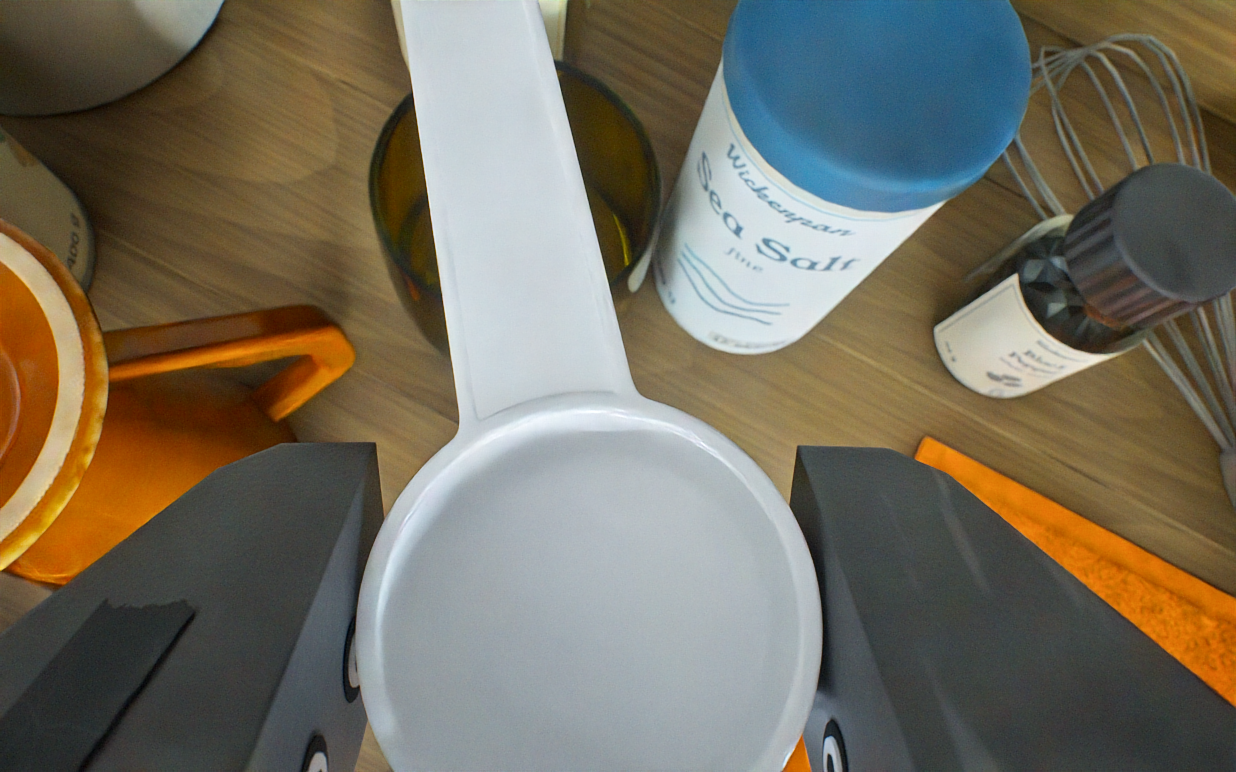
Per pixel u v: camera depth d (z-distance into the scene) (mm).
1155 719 68
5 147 262
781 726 85
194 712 66
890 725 69
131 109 325
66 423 156
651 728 109
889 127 197
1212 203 239
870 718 74
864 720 75
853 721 78
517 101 102
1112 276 239
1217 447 336
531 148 101
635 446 106
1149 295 235
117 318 307
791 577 89
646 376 320
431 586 106
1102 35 361
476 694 109
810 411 323
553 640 113
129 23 297
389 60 340
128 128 323
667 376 321
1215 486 332
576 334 97
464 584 112
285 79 334
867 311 335
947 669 72
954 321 313
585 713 110
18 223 264
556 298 98
